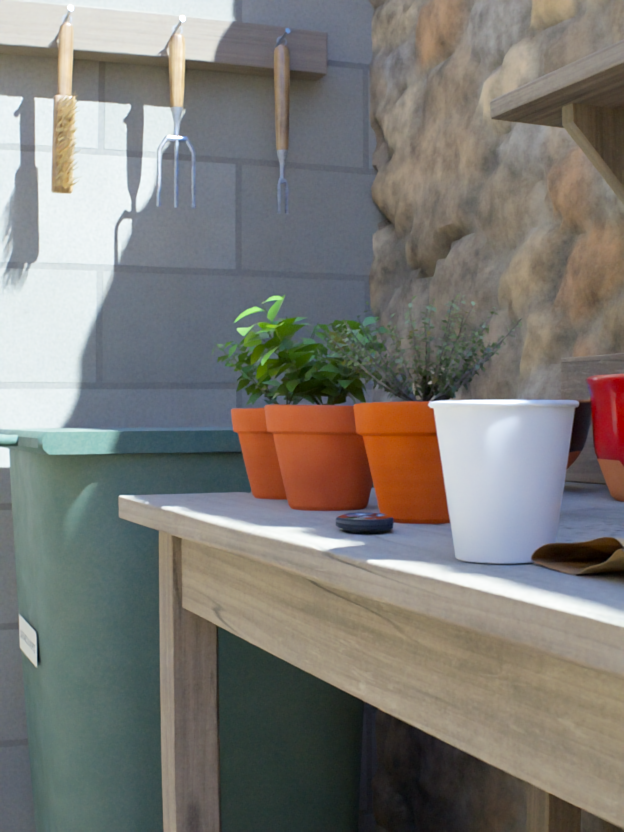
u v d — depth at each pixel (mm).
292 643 966
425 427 938
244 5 2124
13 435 1605
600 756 577
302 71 2109
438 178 1969
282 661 1588
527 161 1713
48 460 1528
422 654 755
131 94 2045
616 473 1162
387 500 971
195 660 1272
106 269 2030
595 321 1597
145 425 2057
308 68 2112
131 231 2047
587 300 1598
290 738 1597
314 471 1093
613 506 1119
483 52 1837
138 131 2051
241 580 1082
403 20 2093
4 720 1961
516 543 687
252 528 931
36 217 1984
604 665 499
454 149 1924
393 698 794
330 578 774
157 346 2065
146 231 2057
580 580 620
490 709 677
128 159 2044
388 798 2159
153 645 1520
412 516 959
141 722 1518
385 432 950
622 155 1339
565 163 1626
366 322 1094
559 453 692
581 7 1597
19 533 1728
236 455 1552
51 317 1994
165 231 2070
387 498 970
